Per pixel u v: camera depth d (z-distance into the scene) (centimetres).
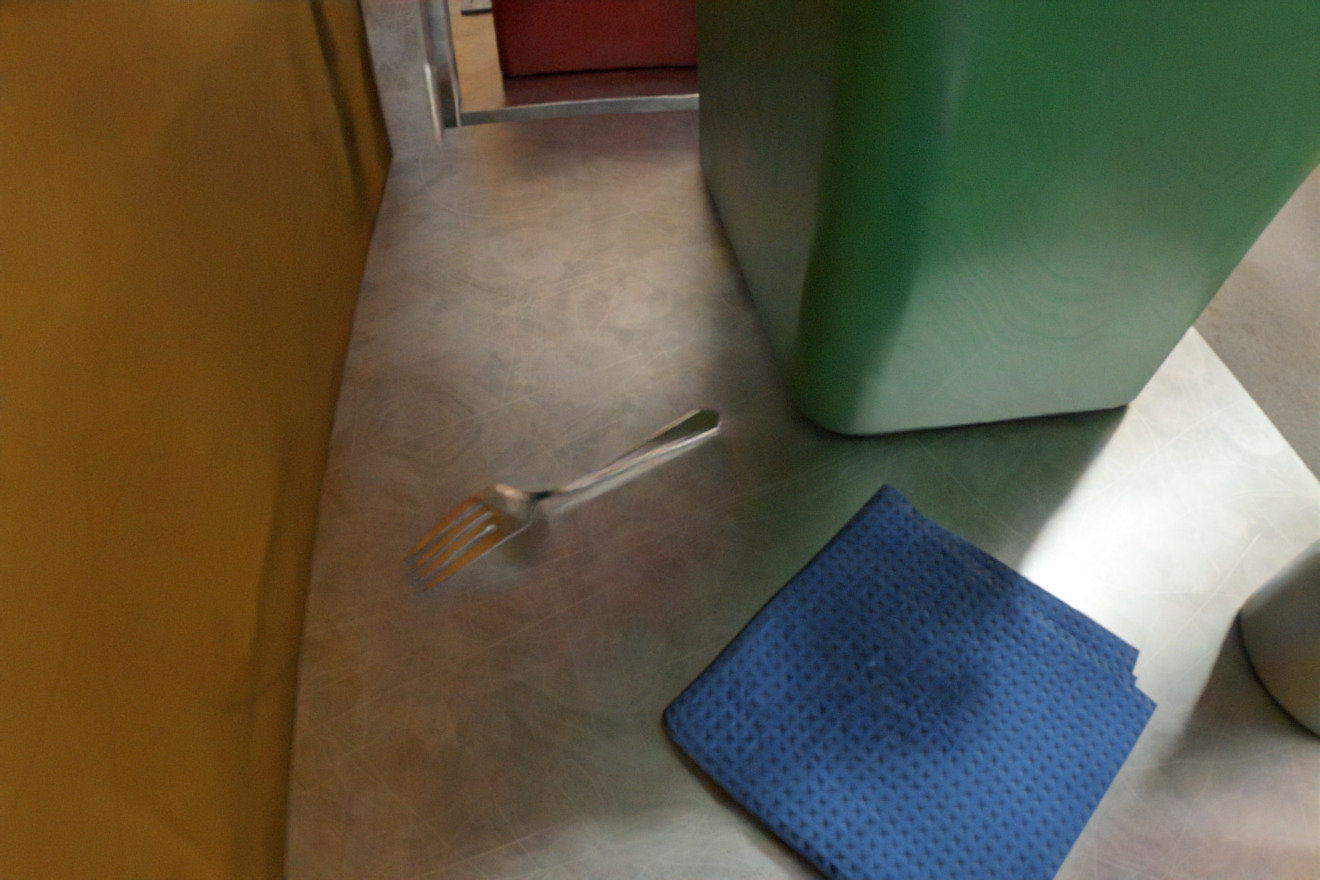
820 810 22.2
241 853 23.9
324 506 31.0
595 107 62.0
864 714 24.5
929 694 25.0
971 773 23.0
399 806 23.1
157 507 22.5
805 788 22.8
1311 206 104.6
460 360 37.0
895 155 21.9
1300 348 79.0
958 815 22.1
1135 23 18.1
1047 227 24.5
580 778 24.0
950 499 31.9
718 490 32.0
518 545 30.0
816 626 26.7
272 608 31.2
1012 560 29.8
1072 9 17.7
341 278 47.3
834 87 22.2
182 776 21.2
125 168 21.2
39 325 16.9
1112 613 28.1
